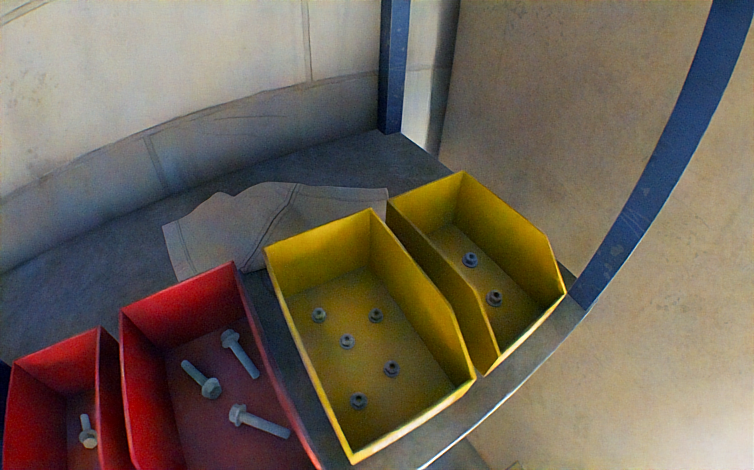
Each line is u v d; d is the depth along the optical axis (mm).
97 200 336
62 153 272
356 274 313
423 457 196
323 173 443
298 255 262
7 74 177
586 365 429
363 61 457
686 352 266
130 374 160
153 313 206
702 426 242
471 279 313
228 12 309
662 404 304
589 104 312
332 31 399
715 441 221
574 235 395
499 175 489
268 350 213
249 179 430
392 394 229
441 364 242
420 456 197
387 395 228
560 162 379
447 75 565
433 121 622
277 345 257
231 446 190
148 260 314
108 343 176
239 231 319
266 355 176
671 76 212
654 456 317
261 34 350
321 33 393
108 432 130
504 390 232
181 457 172
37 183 264
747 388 185
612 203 327
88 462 152
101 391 143
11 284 259
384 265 286
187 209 381
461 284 227
